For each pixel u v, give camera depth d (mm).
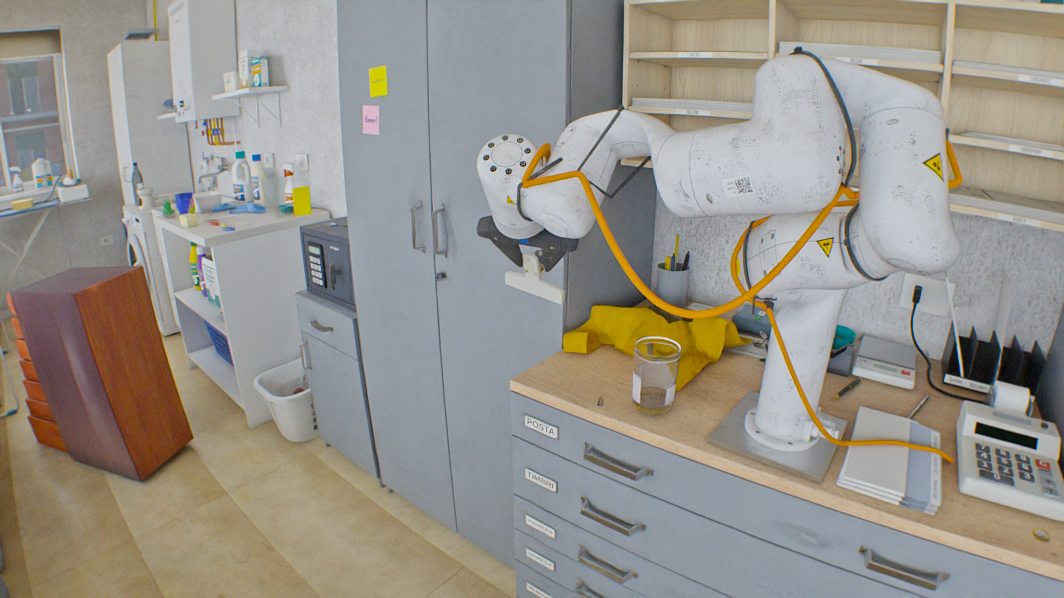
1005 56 795
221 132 2790
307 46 2227
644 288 517
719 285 1352
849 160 1056
